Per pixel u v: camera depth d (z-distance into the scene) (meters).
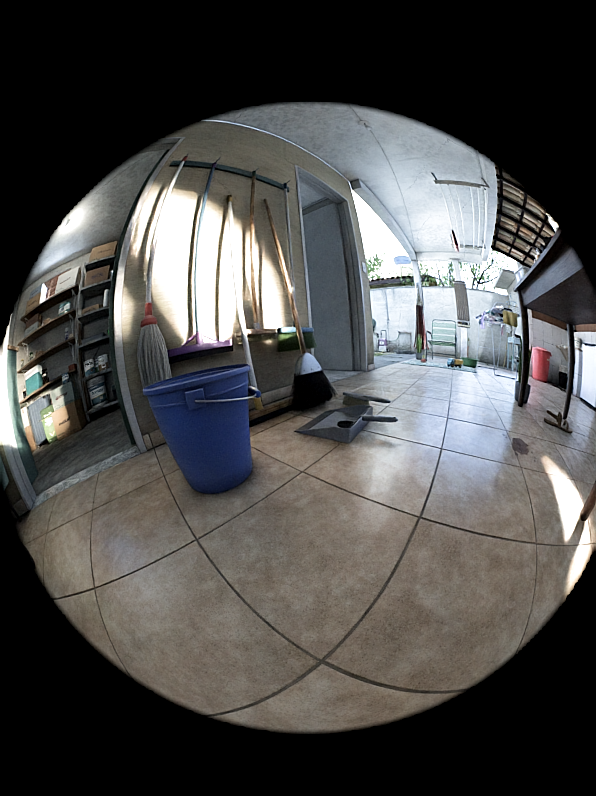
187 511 0.350
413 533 0.274
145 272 0.435
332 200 1.234
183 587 0.181
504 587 0.094
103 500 0.314
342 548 0.272
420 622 0.120
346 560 0.249
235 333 0.819
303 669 0.083
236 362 0.892
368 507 0.353
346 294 1.733
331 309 1.899
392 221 1.912
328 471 0.481
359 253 1.542
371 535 0.288
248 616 0.159
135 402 0.560
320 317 2.014
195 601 0.163
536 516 0.165
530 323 1.751
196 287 0.601
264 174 0.547
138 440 0.584
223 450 0.384
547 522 0.128
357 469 0.476
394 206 1.579
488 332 3.461
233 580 0.214
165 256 0.470
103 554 0.164
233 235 0.602
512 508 0.226
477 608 0.094
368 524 0.313
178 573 0.203
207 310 0.714
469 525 0.244
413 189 1.010
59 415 0.741
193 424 0.329
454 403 0.879
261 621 0.153
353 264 1.585
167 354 0.567
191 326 0.680
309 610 0.173
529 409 0.682
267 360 1.030
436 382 1.383
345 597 0.188
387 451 0.538
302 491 0.418
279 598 0.192
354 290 1.693
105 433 0.845
